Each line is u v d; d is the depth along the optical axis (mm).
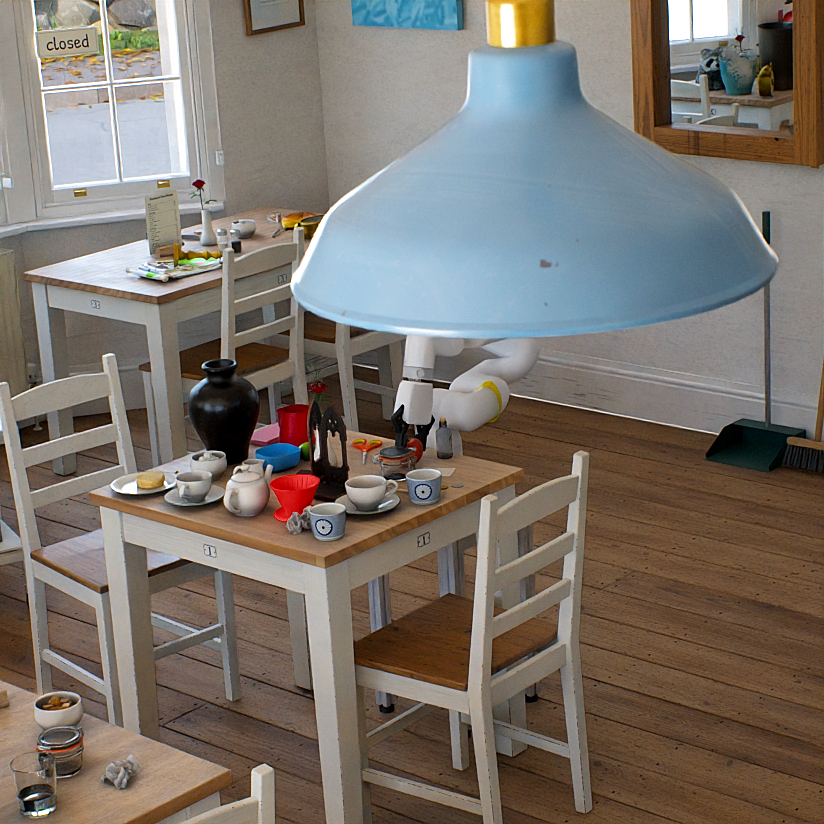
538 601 4849
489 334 1231
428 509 4994
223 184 8371
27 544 5748
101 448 8054
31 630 6406
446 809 5178
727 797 5150
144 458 7908
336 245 1312
